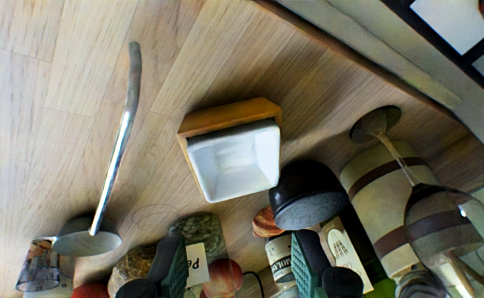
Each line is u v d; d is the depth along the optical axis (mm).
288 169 388
